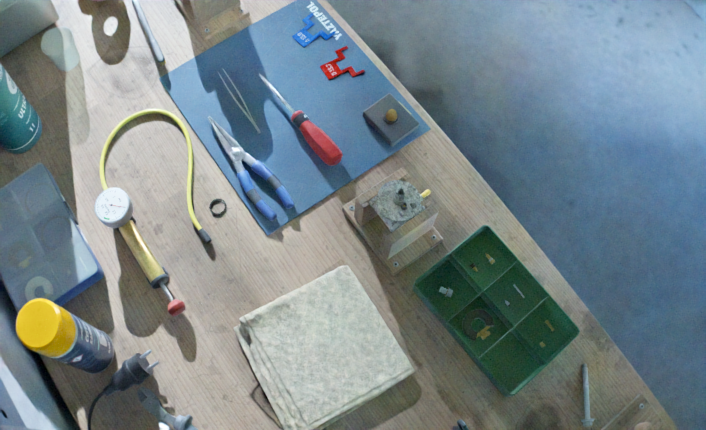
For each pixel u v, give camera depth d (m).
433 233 0.943
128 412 0.847
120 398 0.854
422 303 0.918
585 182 1.984
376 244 0.935
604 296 1.853
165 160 0.985
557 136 2.040
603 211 1.950
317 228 0.954
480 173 1.982
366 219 0.930
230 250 0.937
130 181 0.971
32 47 1.059
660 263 1.893
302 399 0.850
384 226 0.945
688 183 1.998
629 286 1.866
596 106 2.088
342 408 0.848
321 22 1.081
